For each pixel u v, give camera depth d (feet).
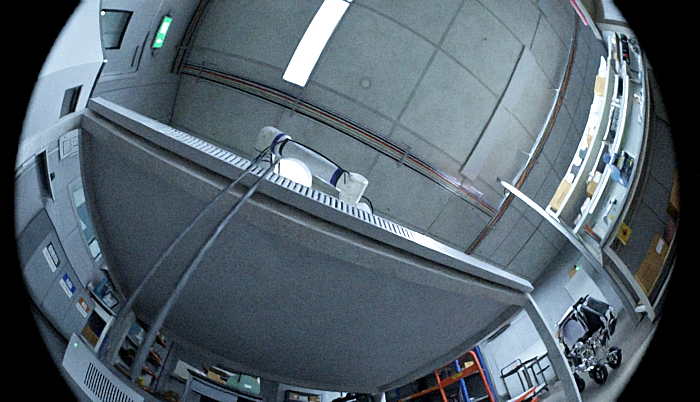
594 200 3.084
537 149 7.079
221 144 7.865
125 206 1.307
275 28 5.769
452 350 2.739
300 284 1.703
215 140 7.758
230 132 7.661
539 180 8.887
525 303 1.971
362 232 1.372
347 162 8.478
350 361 2.641
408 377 3.208
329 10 5.432
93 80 0.833
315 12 5.549
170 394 8.137
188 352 13.798
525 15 4.499
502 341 13.866
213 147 1.187
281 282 1.694
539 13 4.096
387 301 1.846
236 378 4.542
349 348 2.372
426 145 8.155
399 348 2.451
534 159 7.236
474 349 5.976
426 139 8.034
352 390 3.469
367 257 1.360
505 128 7.493
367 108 7.457
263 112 7.382
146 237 1.485
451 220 9.945
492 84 6.718
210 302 1.919
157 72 4.606
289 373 3.072
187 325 2.345
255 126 7.626
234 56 6.145
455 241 10.622
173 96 6.418
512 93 6.672
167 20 3.221
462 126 7.722
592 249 3.114
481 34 5.636
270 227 1.235
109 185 1.183
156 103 5.519
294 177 1.852
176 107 6.820
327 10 5.429
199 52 5.789
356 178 3.108
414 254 1.550
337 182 3.202
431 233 10.273
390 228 1.435
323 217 1.312
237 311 1.966
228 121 7.432
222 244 1.496
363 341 2.268
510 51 5.790
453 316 2.104
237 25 5.482
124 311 0.203
